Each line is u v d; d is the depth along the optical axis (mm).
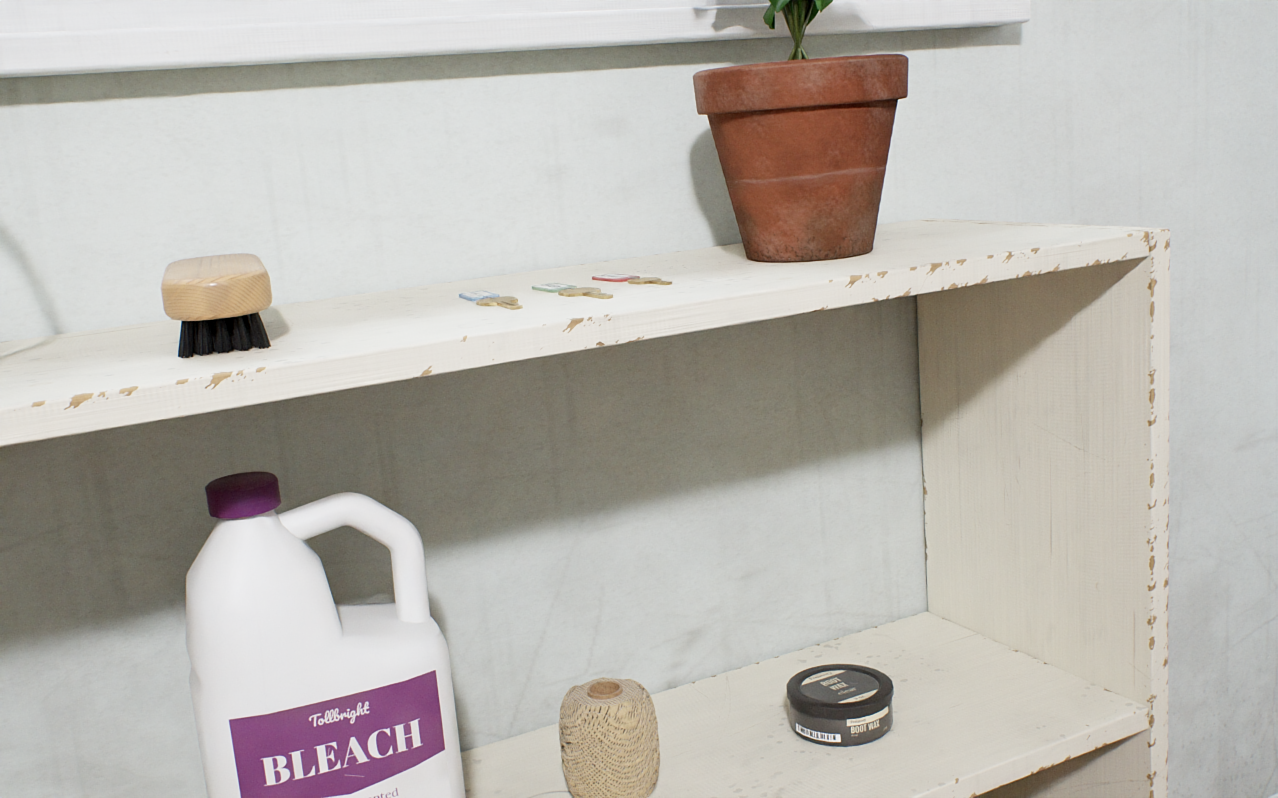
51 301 881
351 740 821
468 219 1010
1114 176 1322
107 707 937
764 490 1177
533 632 1089
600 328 772
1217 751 1535
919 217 1214
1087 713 1049
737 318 815
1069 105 1280
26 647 906
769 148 922
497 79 1004
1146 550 1028
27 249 870
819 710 1021
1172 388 1408
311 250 957
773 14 1000
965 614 1235
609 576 1115
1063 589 1115
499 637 1075
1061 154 1284
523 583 1078
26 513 893
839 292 849
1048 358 1085
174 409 666
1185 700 1494
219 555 802
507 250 1029
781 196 933
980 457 1179
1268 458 1500
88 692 930
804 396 1183
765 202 942
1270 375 1480
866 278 857
